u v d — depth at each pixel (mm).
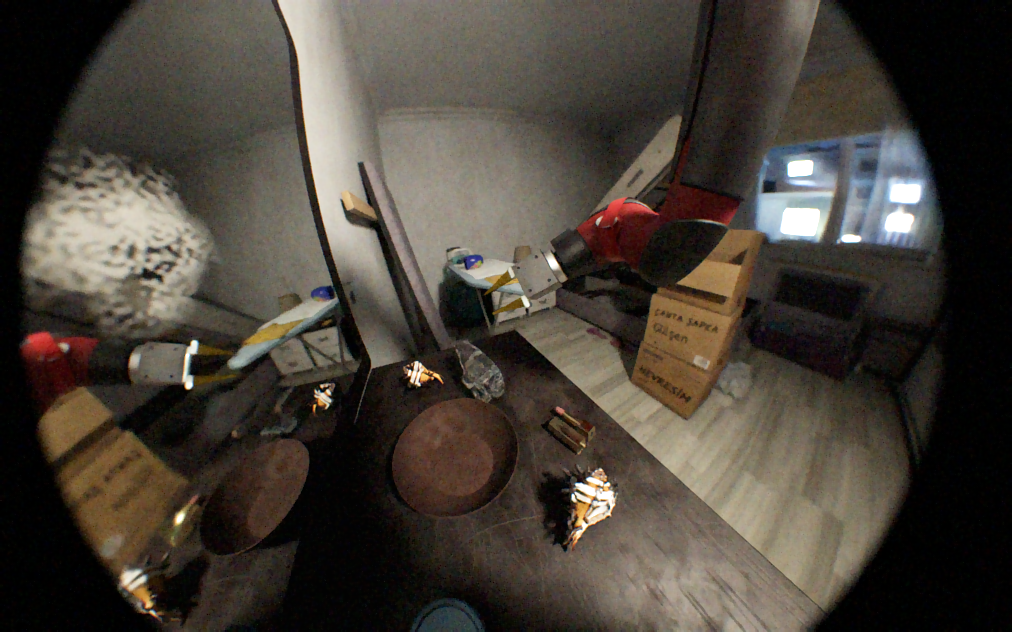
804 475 336
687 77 1040
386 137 1679
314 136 380
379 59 921
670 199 159
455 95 1503
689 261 171
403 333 1216
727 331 637
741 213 1361
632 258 234
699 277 709
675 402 898
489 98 1611
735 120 84
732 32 53
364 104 1040
